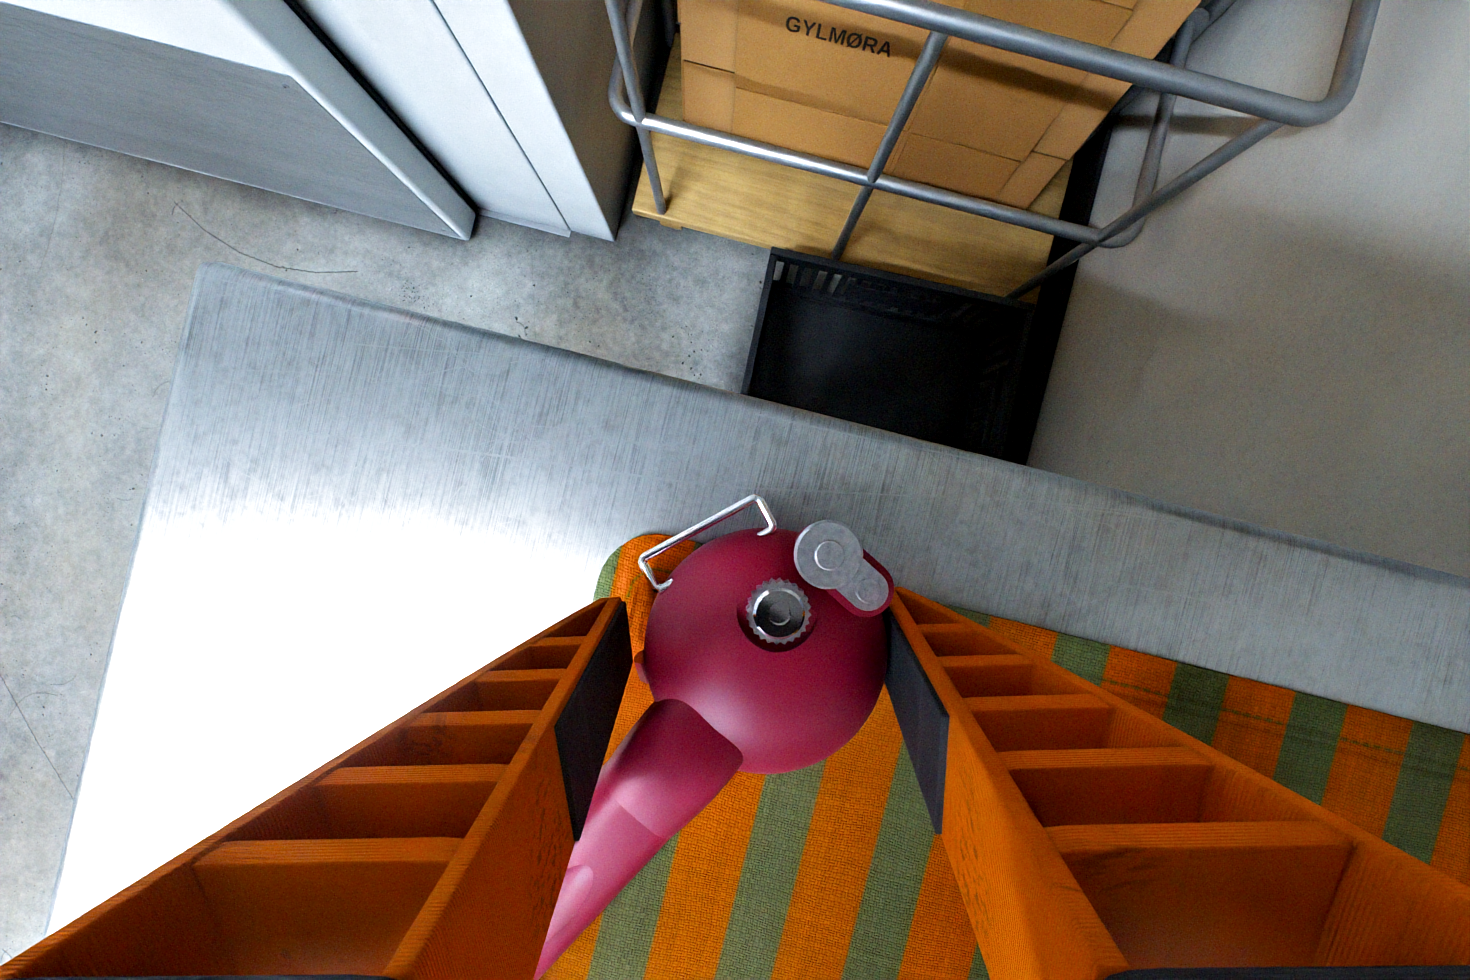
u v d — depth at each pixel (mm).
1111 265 844
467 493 142
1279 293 551
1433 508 390
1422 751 143
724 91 874
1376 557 146
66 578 1034
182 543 142
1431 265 428
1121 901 60
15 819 1042
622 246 1031
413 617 143
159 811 143
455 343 141
